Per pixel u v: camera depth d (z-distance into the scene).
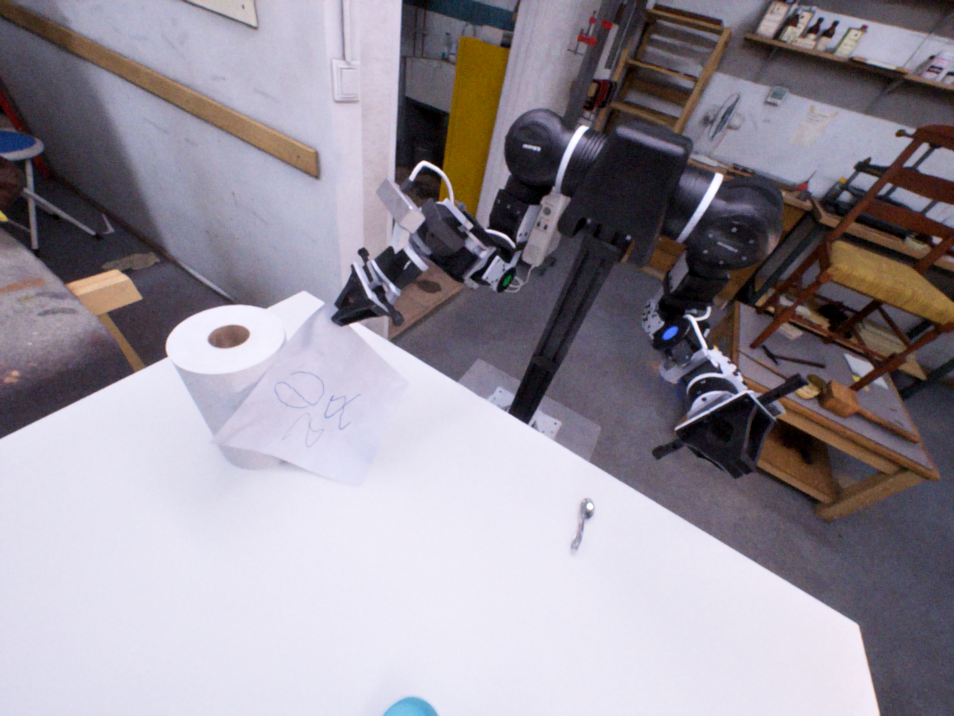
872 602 1.367
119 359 0.677
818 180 2.532
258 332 0.460
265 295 1.567
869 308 1.630
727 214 0.455
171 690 0.380
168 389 0.623
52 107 1.730
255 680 0.398
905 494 1.811
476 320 2.097
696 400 0.424
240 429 0.448
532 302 2.356
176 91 1.126
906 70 1.955
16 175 0.851
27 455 0.508
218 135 1.158
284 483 0.552
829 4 2.132
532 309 2.298
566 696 0.443
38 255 1.729
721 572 0.595
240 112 1.047
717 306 2.870
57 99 1.654
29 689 0.362
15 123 1.998
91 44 1.241
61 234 1.887
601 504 0.638
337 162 0.963
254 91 0.974
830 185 2.514
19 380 0.574
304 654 0.421
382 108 0.999
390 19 0.887
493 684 0.437
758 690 0.489
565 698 0.442
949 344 2.611
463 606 0.487
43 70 1.577
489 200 1.937
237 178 1.225
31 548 0.438
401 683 0.421
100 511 0.479
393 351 0.799
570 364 1.991
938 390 2.642
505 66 1.776
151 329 1.574
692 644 0.512
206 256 1.680
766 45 2.315
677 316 0.580
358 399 0.627
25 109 1.929
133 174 1.639
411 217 0.407
